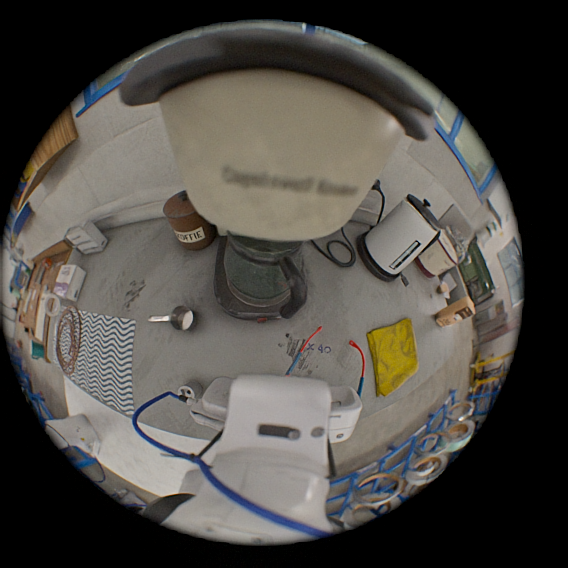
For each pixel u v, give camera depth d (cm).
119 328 25.6
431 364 24.5
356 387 24.1
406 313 31.9
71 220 28.9
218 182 6.0
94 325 24.5
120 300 28.6
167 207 26.1
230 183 5.9
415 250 24.5
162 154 24.6
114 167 21.9
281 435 6.0
